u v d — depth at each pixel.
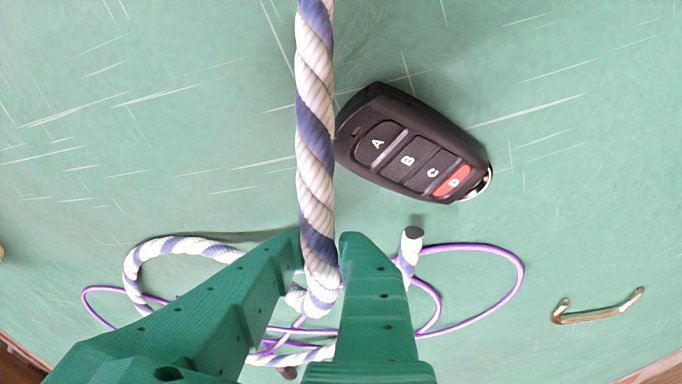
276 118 0.166
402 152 0.155
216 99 0.163
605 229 0.194
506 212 0.186
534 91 0.153
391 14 0.142
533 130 0.162
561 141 0.164
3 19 0.152
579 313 0.241
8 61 0.163
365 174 0.161
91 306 0.283
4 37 0.157
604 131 0.160
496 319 0.242
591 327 0.262
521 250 0.201
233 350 0.077
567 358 0.298
